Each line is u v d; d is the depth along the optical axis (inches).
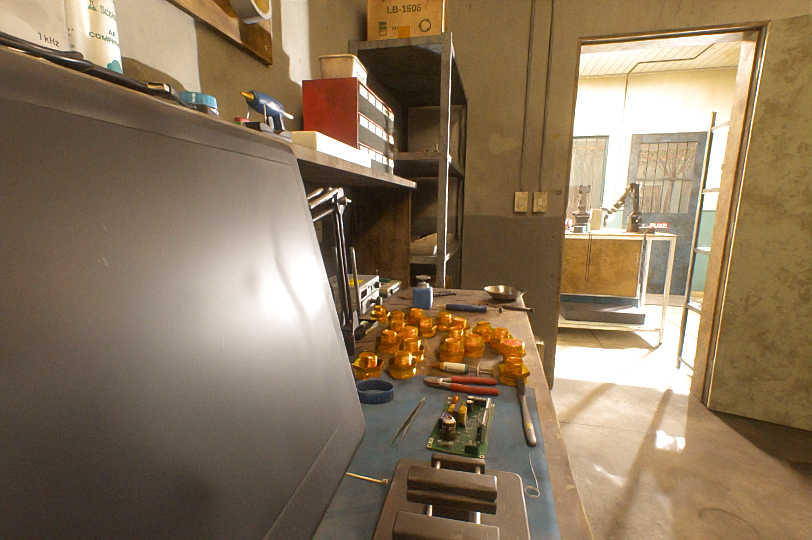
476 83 91.51
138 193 2.96
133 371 2.64
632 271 149.30
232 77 35.02
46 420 2.12
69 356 2.29
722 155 195.76
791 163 77.81
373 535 13.85
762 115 78.89
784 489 65.30
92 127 2.72
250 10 32.91
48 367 2.18
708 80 192.09
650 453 73.93
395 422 21.93
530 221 93.82
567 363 116.09
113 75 12.32
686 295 109.72
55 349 2.23
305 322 5.02
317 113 42.42
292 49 44.68
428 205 98.64
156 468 2.67
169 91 12.93
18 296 2.11
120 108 3.00
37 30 13.32
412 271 102.41
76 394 2.28
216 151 3.97
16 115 2.28
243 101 36.63
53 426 2.15
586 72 197.72
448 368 28.66
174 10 28.68
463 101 88.13
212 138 3.99
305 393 4.68
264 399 3.91
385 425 21.62
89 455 2.29
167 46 28.20
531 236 94.33
